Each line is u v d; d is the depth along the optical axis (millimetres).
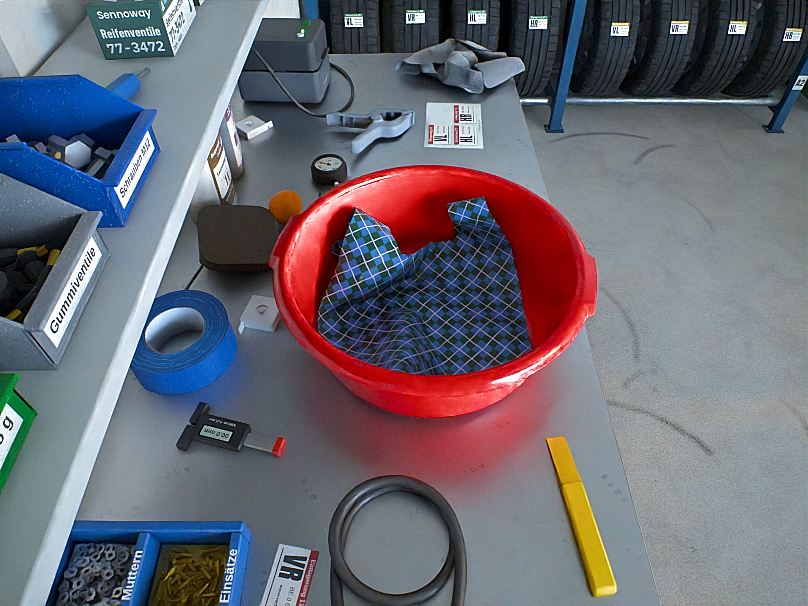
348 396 730
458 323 797
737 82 2630
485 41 2360
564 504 633
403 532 615
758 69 2480
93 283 392
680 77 2683
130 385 743
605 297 2044
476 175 810
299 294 719
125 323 372
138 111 472
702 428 1690
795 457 1622
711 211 2360
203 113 547
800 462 1611
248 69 1156
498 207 820
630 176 2523
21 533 281
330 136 1129
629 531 612
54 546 284
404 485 627
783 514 1511
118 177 410
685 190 2455
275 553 601
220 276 874
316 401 725
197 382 728
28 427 318
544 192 1005
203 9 719
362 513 629
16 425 307
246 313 804
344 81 1279
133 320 378
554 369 755
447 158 1076
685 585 1398
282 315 648
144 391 737
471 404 665
